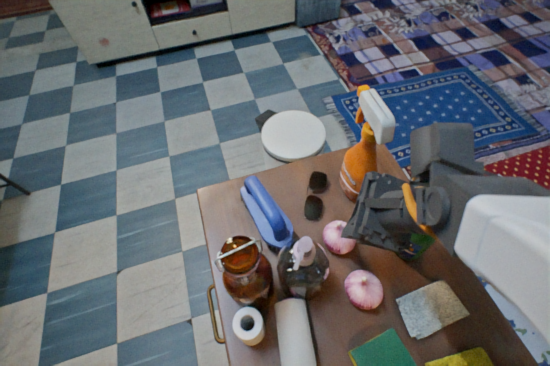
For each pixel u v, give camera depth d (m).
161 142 1.751
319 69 2.077
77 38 1.970
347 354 0.461
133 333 1.177
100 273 1.320
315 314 0.495
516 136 1.648
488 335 0.467
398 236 0.410
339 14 2.474
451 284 0.513
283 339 0.437
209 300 0.612
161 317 1.206
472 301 0.496
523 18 2.320
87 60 2.098
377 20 2.397
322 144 1.128
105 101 1.984
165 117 1.871
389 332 0.455
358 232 0.411
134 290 1.271
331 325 0.485
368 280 0.474
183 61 2.203
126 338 1.168
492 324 0.475
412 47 2.168
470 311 0.488
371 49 2.176
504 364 0.445
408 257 0.522
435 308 0.480
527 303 0.175
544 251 0.165
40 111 1.955
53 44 2.408
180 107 1.917
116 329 1.188
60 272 1.331
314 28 2.374
